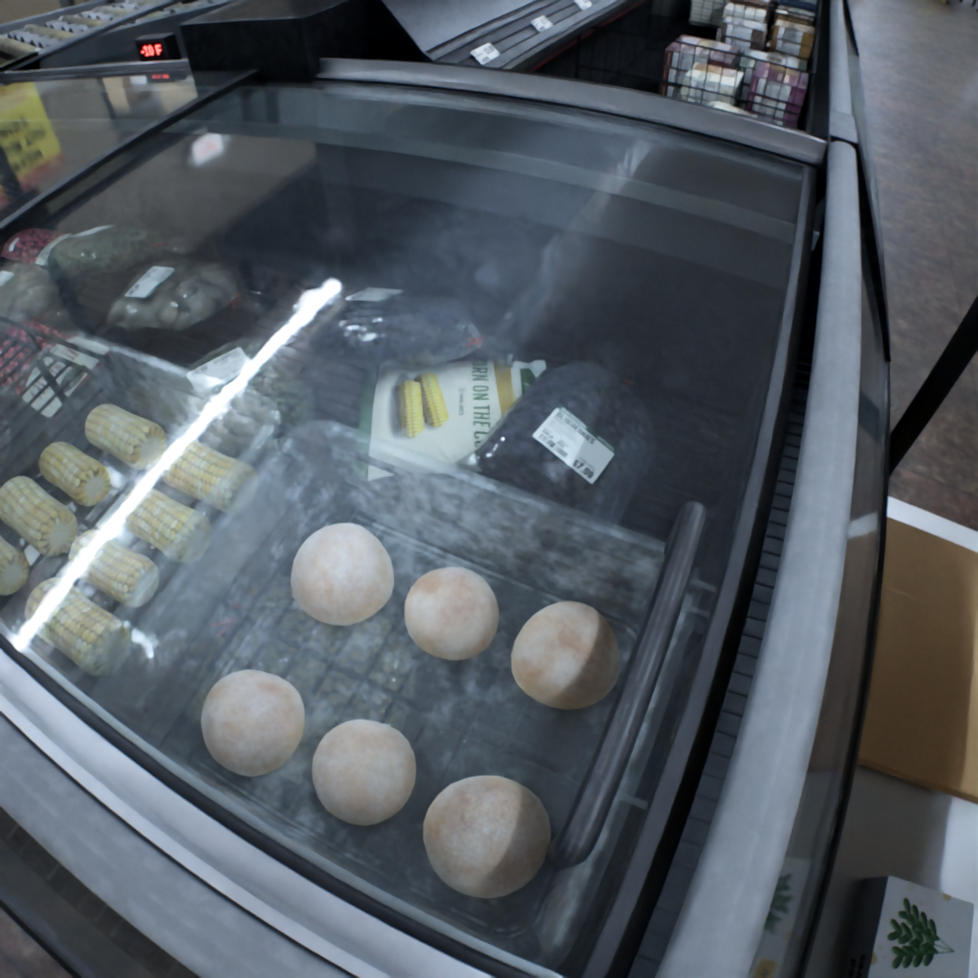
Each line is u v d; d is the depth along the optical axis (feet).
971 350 2.273
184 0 4.471
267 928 0.637
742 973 0.583
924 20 17.398
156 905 0.626
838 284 1.339
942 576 2.810
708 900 0.637
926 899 1.832
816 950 1.924
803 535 0.936
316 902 0.712
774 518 2.286
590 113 2.212
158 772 0.830
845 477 0.999
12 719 0.777
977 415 5.003
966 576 2.800
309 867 0.759
